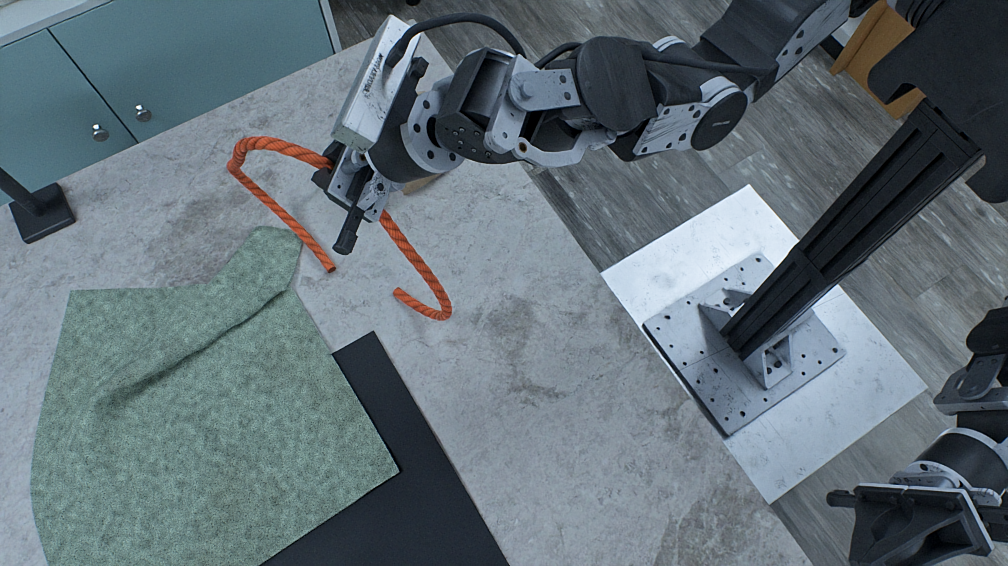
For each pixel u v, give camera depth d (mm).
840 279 877
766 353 1094
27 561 724
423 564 723
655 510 751
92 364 801
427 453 767
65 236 868
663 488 760
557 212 1801
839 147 1888
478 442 776
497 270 857
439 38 2016
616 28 2038
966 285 1736
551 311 837
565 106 449
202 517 734
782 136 1900
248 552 722
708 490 760
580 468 767
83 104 1415
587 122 496
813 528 1510
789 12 557
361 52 984
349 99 451
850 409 1131
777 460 1098
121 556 723
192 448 762
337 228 877
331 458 760
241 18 1459
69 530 732
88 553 723
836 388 1144
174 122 1582
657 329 1180
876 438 1587
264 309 829
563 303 842
